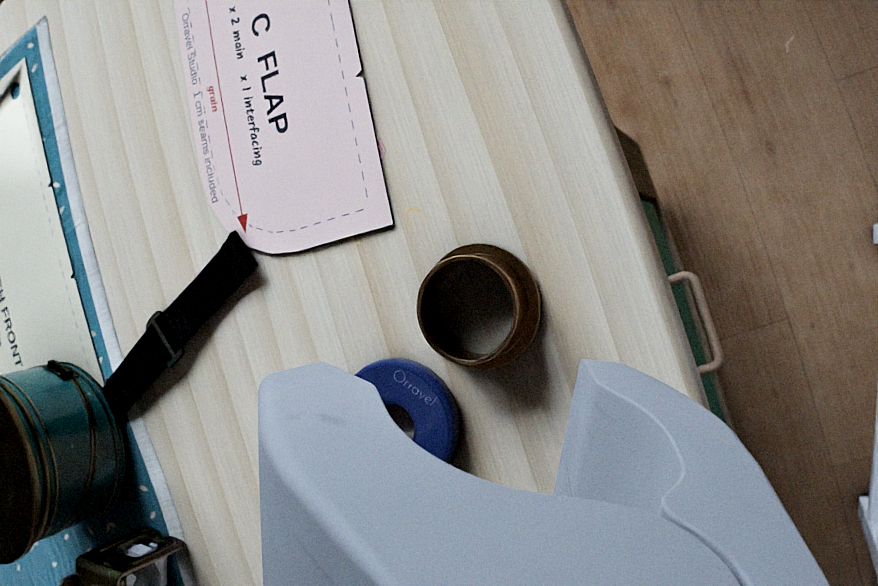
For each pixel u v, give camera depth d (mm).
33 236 424
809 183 1053
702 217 1124
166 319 374
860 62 1004
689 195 1130
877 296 1025
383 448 127
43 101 415
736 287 1112
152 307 387
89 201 403
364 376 323
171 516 395
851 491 1059
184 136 368
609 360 288
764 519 116
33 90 419
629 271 282
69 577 349
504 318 304
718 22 1085
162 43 371
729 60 1085
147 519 404
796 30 1038
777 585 101
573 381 294
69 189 409
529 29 289
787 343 1086
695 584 101
